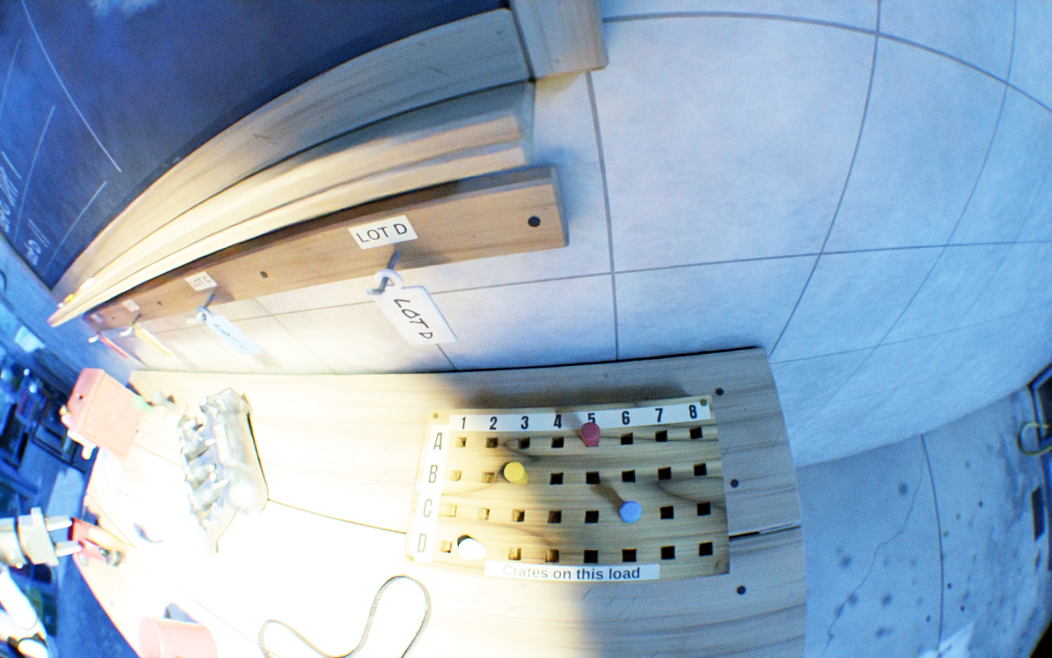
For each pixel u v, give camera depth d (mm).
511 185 226
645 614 243
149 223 254
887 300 281
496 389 432
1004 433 465
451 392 446
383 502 378
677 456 299
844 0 100
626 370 400
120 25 111
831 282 279
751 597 219
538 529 295
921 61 99
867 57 120
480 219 248
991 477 431
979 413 596
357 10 139
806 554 721
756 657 179
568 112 203
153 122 179
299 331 441
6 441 2552
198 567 357
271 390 535
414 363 473
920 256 223
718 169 217
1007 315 233
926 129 133
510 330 392
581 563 266
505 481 331
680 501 274
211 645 266
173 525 411
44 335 839
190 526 405
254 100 178
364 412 462
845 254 249
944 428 676
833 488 801
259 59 156
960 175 142
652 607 246
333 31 148
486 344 418
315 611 305
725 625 211
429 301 282
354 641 278
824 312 314
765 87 164
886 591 499
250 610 310
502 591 291
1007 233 145
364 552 344
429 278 337
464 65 159
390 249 278
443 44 150
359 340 441
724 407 339
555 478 339
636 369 397
